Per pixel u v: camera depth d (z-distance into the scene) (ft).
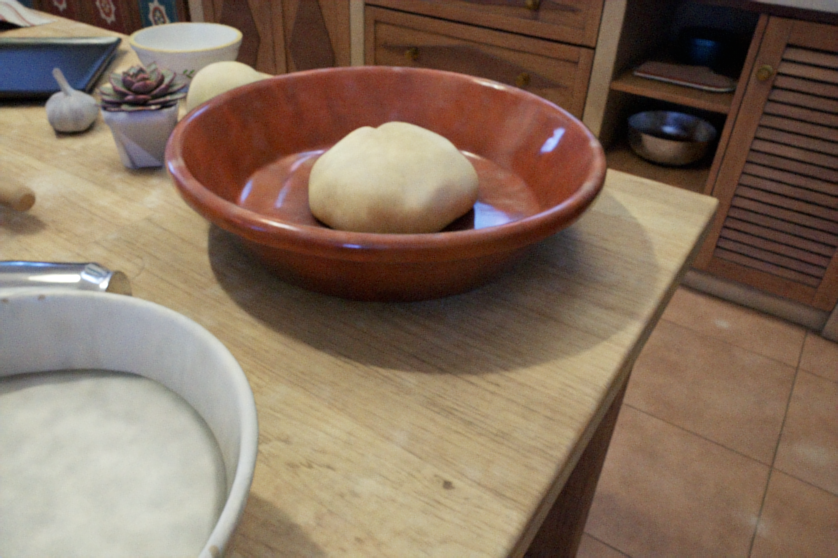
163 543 0.970
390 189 1.868
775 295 6.340
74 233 2.013
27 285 1.442
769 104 5.554
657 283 1.910
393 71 2.513
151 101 2.263
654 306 1.823
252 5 8.205
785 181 5.743
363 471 1.318
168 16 9.842
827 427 5.244
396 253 1.482
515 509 1.258
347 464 1.331
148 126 2.303
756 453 4.992
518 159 2.326
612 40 5.980
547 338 1.685
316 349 1.616
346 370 1.558
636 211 2.269
